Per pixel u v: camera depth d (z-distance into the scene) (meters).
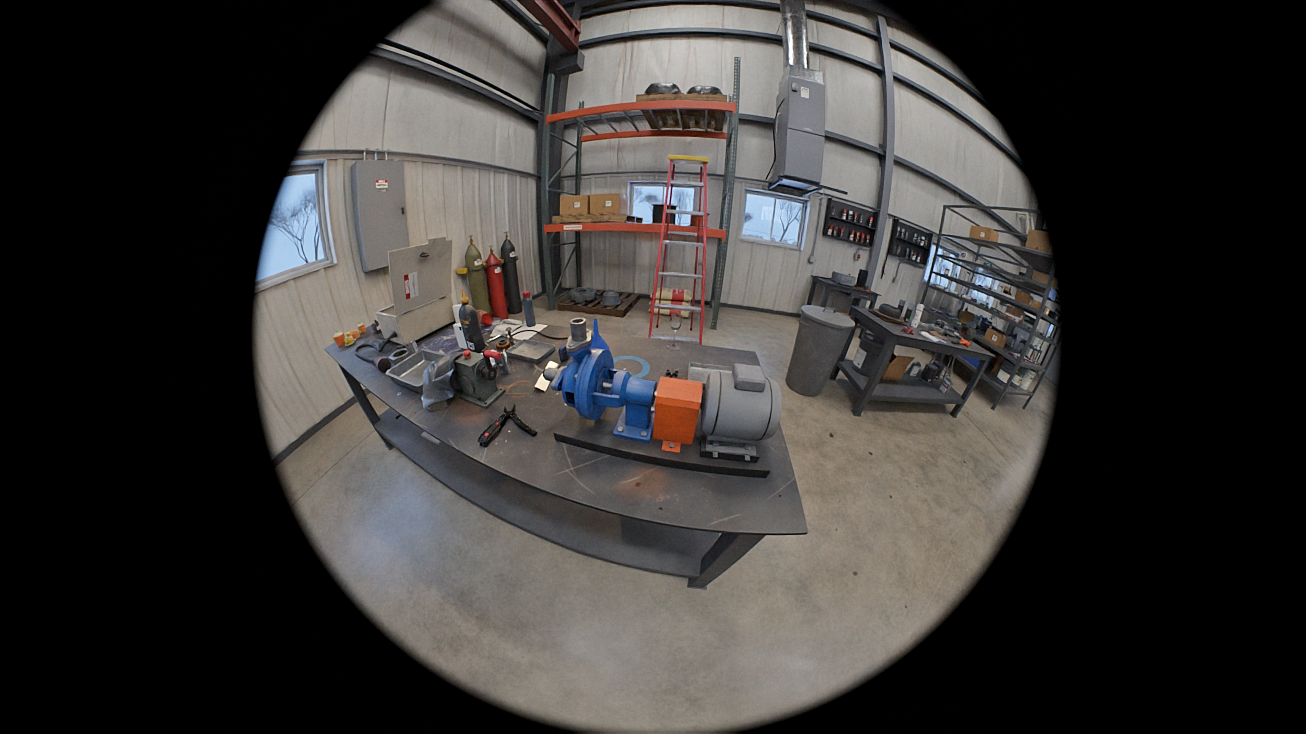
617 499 0.405
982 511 0.576
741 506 0.394
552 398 0.659
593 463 0.477
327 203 0.775
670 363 0.882
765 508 0.385
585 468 0.463
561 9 1.514
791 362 2.153
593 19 2.380
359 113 0.711
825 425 1.683
